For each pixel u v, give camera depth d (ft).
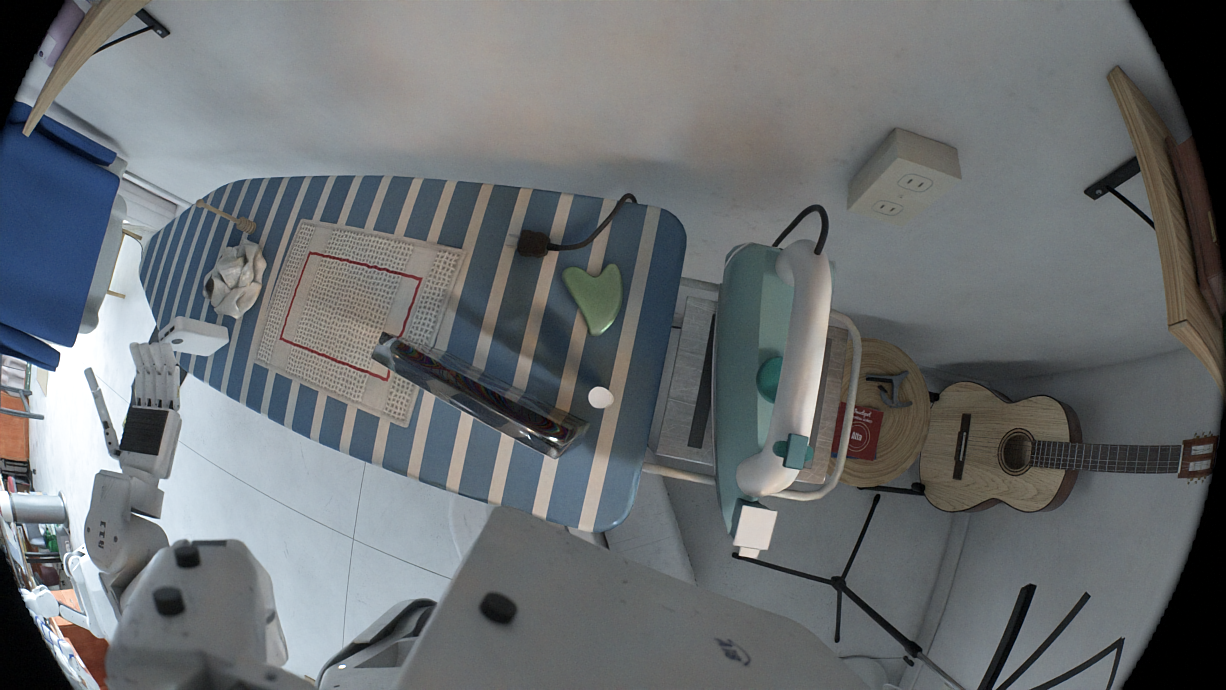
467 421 1.467
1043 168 0.879
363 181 1.687
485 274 1.546
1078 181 0.825
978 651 2.519
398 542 4.278
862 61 0.863
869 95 0.967
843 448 1.336
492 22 1.034
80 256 1.809
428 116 1.583
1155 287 0.939
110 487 0.874
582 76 1.221
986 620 2.616
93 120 1.506
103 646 3.811
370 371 1.528
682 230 1.498
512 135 1.646
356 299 1.584
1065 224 1.043
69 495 5.213
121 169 2.144
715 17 0.883
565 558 0.227
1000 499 2.426
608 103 1.334
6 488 4.214
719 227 2.089
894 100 0.945
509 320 1.507
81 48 0.280
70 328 1.787
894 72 0.852
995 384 3.529
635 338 1.450
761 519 1.040
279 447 4.620
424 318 1.536
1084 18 0.351
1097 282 1.231
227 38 1.058
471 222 1.587
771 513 1.039
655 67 1.117
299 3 0.939
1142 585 0.921
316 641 4.167
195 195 3.154
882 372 2.654
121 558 0.782
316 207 1.699
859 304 2.617
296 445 4.596
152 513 1.018
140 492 0.985
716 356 1.405
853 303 2.631
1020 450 2.556
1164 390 1.283
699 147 1.469
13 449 4.954
